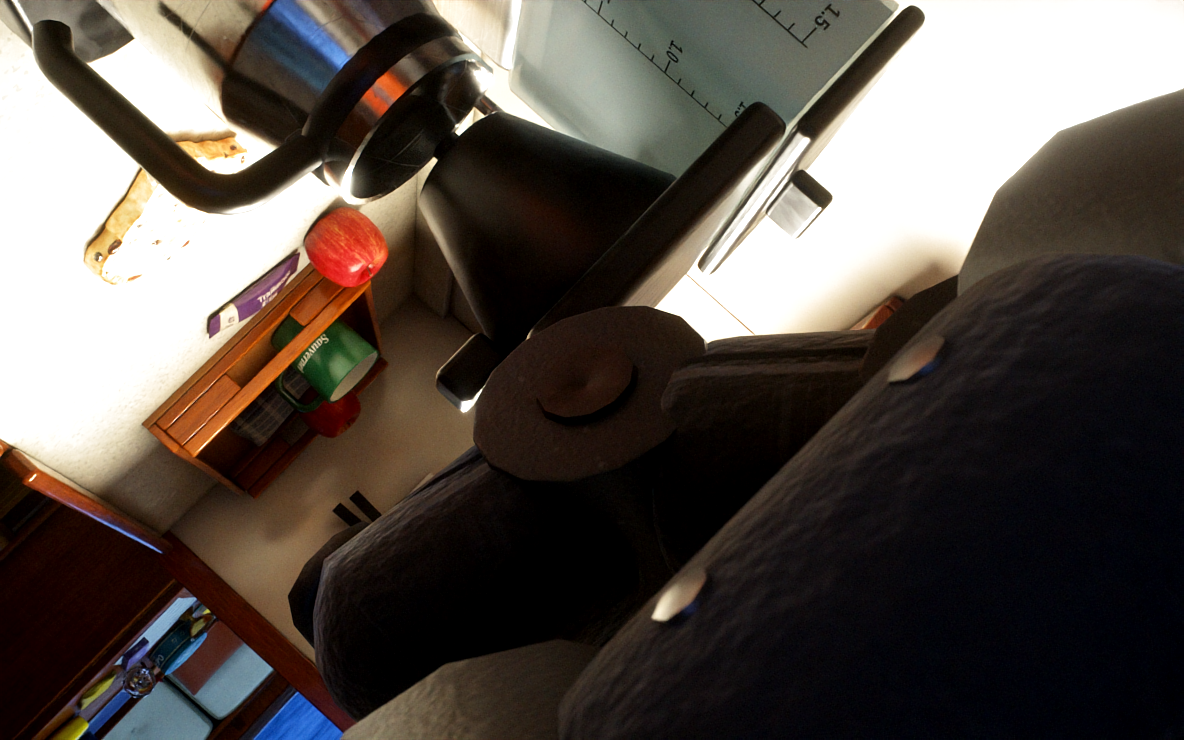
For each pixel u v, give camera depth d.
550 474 0.066
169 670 3.101
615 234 0.476
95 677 2.745
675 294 1.098
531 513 0.067
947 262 0.760
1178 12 0.505
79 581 2.756
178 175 0.477
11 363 0.846
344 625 0.066
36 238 0.749
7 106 0.627
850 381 0.063
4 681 2.676
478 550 0.066
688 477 0.065
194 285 1.016
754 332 1.042
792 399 0.064
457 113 0.571
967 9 0.586
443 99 0.570
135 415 1.135
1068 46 0.560
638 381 0.070
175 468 1.375
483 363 0.503
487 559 0.066
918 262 0.783
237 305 1.113
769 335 0.072
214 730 4.015
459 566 0.065
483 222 0.496
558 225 0.482
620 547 0.068
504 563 0.066
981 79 0.616
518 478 0.067
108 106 0.480
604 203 0.483
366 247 1.140
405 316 1.690
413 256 1.550
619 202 0.483
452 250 0.514
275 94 0.496
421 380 1.671
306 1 0.482
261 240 1.067
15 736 2.654
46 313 0.834
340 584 0.067
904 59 0.645
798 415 0.063
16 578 2.733
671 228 0.450
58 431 1.009
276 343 1.275
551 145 0.505
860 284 0.856
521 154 0.500
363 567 0.066
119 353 0.992
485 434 0.071
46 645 2.710
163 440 1.165
